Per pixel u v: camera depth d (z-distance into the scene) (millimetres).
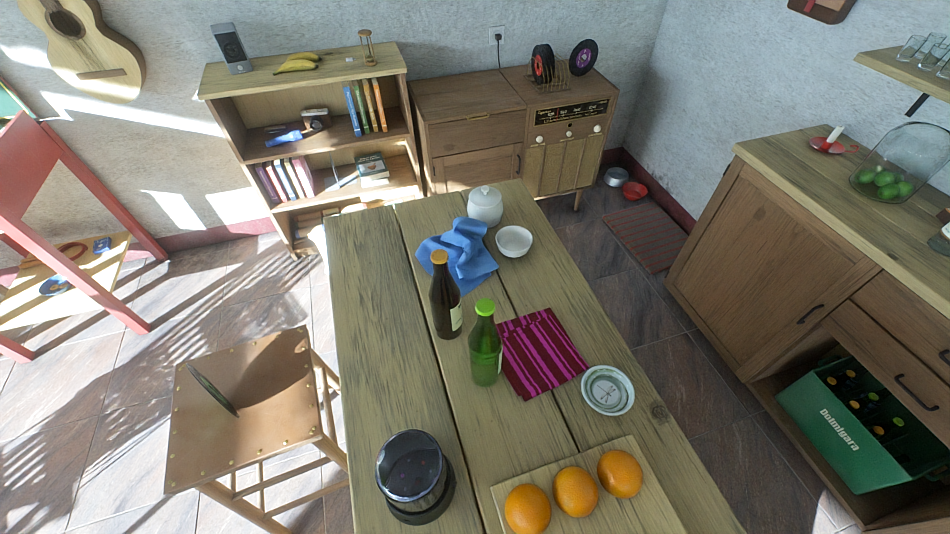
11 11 1400
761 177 1403
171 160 1935
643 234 2384
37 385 1777
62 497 1492
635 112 2615
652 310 2062
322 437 970
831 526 1447
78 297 1800
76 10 1376
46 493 1500
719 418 1700
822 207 1225
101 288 1719
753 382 1712
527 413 704
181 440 938
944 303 1000
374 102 2030
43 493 1500
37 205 1892
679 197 2419
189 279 2177
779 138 1477
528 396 713
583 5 2017
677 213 2469
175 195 2068
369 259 939
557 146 2084
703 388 1787
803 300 1372
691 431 1664
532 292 878
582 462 641
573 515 586
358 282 894
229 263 2254
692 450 665
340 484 1275
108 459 1579
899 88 1320
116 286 2142
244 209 2253
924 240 1133
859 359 1237
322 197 2046
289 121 1966
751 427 1676
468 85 1958
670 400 1750
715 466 1576
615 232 2411
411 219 1030
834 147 1433
